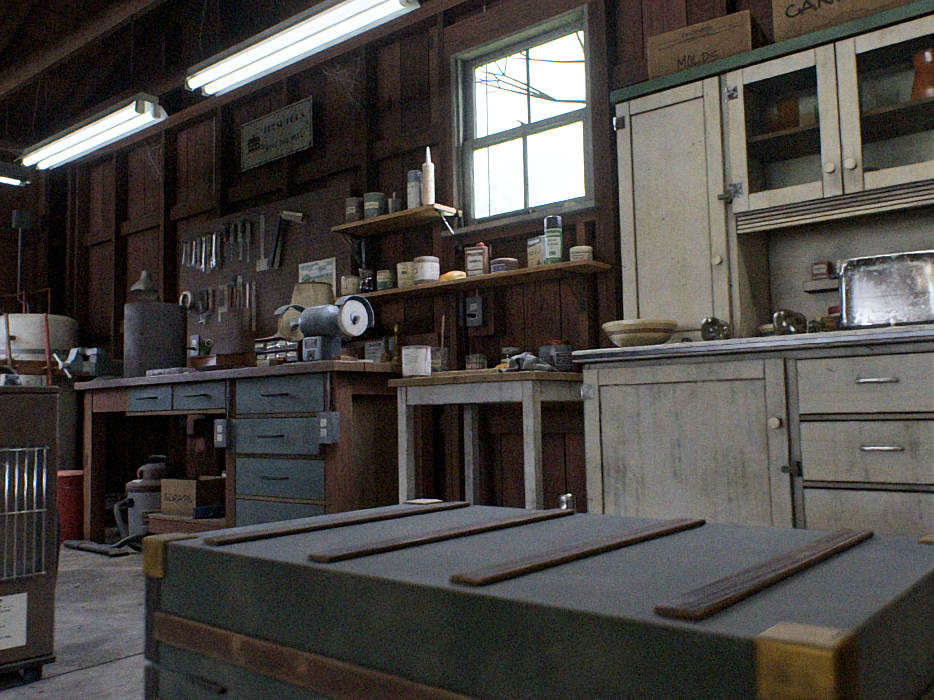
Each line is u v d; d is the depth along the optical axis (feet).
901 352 6.426
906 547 2.762
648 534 3.041
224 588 2.969
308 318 11.286
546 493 11.025
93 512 14.283
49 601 6.896
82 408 18.990
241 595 2.899
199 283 15.706
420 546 3.010
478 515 3.887
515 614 2.110
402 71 13.138
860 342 6.443
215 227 15.466
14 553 6.714
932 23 7.171
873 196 7.468
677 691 1.811
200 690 3.039
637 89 8.934
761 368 7.044
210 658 3.006
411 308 12.753
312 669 2.591
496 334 11.434
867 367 6.517
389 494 11.335
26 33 16.297
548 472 11.022
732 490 7.172
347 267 13.112
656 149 8.801
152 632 3.264
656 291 8.718
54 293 19.079
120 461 15.077
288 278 14.030
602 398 8.026
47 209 18.789
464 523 3.614
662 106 8.759
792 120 8.892
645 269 8.811
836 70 7.701
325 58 13.891
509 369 9.230
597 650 1.948
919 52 7.635
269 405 11.278
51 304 19.007
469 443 11.146
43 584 6.873
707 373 7.344
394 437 11.491
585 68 10.698
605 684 1.929
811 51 7.809
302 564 2.698
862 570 2.394
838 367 6.654
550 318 11.126
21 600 6.745
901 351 6.426
